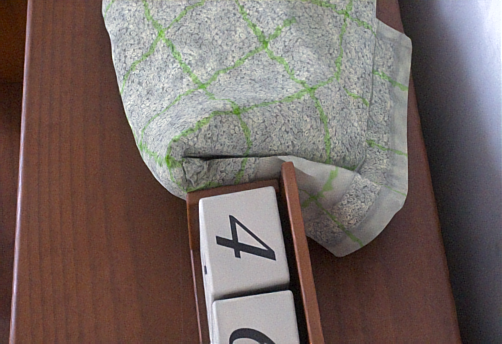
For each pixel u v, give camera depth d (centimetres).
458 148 43.3
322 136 34.6
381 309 36.8
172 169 32.7
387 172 37.5
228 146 33.3
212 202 31.9
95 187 38.5
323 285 37.1
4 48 69.5
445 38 44.5
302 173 33.5
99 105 40.5
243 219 31.7
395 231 38.5
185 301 36.4
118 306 36.1
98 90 40.9
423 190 39.5
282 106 34.4
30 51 41.6
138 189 38.6
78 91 40.8
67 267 36.8
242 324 29.9
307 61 36.6
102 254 37.1
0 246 66.9
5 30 67.6
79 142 39.5
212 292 30.4
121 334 35.6
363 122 38.0
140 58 38.7
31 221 37.6
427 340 36.3
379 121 39.6
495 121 37.8
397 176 37.3
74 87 40.8
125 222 37.9
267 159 33.7
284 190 32.4
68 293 36.2
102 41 42.1
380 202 33.9
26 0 64.8
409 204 39.1
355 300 36.9
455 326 36.7
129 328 35.7
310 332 29.7
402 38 42.8
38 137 39.5
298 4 40.1
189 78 37.0
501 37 36.6
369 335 36.2
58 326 35.6
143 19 39.5
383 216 33.9
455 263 44.7
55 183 38.5
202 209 31.8
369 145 38.7
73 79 41.0
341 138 34.9
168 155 32.5
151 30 39.1
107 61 41.6
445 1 44.2
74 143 39.5
